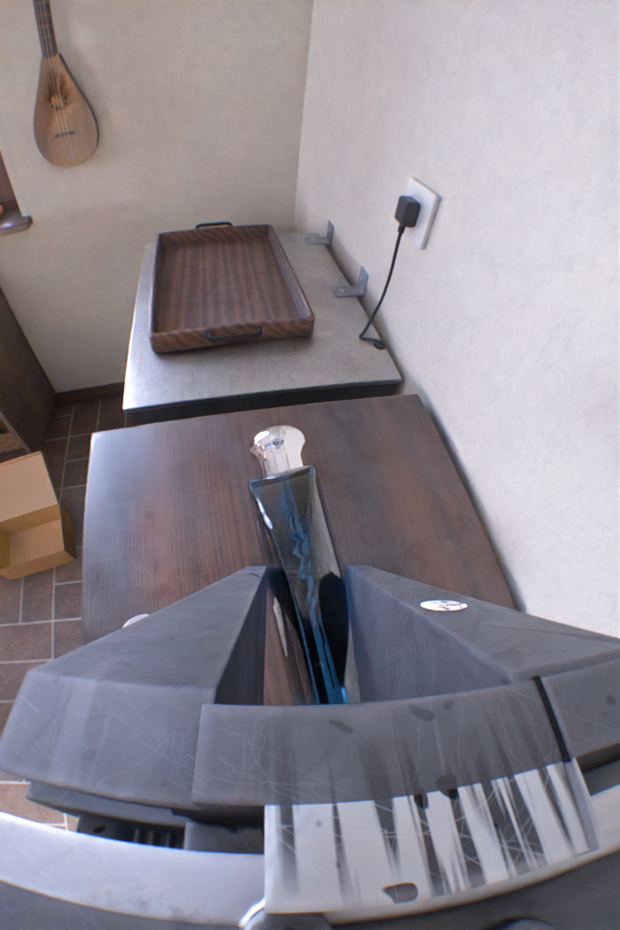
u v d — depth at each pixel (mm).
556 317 300
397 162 491
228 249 788
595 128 193
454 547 426
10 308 1107
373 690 82
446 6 267
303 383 574
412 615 59
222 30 614
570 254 265
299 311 662
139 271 1180
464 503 460
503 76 251
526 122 253
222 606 63
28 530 1258
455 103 330
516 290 342
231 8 569
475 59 272
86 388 1553
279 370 585
